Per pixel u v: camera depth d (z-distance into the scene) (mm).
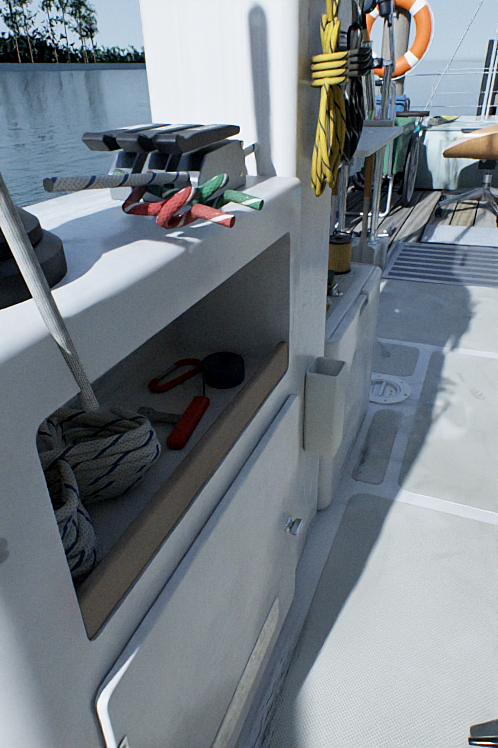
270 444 707
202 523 570
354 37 743
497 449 1477
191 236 457
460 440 1516
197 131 534
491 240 3178
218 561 597
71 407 636
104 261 399
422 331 2140
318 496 1263
